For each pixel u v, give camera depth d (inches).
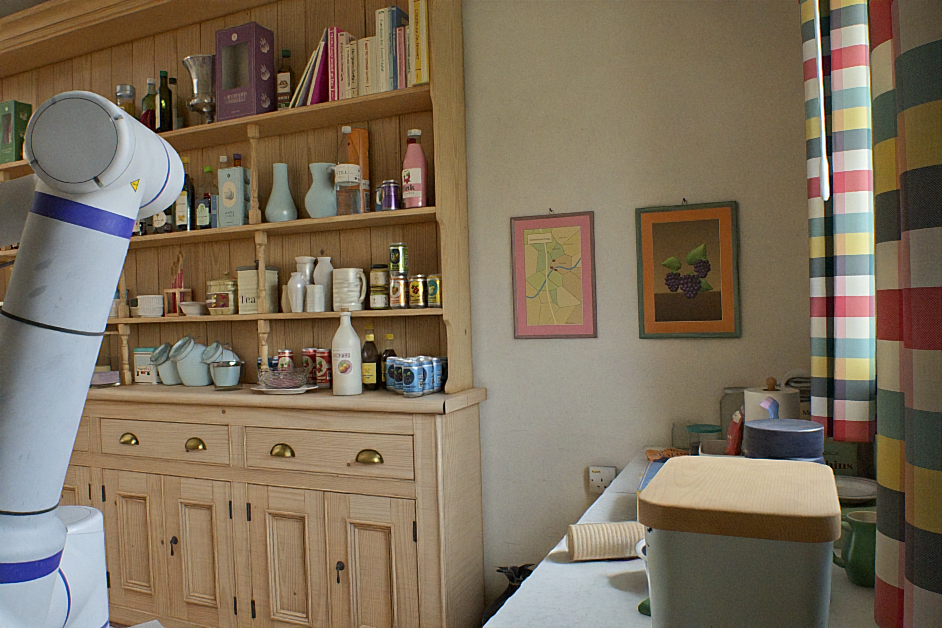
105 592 41.22
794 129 81.41
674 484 30.08
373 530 90.15
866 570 41.71
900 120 18.63
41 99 132.50
